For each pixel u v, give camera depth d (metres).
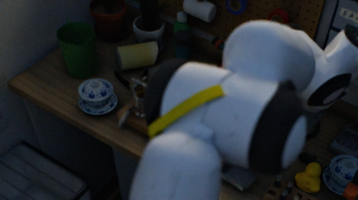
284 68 0.565
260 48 0.550
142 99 1.221
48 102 1.319
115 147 1.262
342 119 1.390
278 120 0.490
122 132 1.271
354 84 1.286
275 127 0.489
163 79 0.540
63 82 1.378
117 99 1.318
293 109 0.503
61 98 1.334
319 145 1.311
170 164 0.467
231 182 1.174
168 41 1.557
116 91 1.375
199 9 1.330
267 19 1.233
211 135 0.510
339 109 1.385
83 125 1.277
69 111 1.304
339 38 0.875
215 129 0.513
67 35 1.367
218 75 0.529
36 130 1.553
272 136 0.490
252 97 0.507
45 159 1.492
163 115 0.529
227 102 0.507
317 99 0.863
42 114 1.536
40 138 1.585
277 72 0.558
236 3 1.319
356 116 1.369
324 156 1.286
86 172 1.952
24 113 1.518
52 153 1.683
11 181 1.580
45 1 1.375
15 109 1.474
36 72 1.395
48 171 1.581
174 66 0.547
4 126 1.451
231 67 0.559
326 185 1.219
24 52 1.396
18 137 1.530
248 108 0.501
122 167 1.351
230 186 1.187
